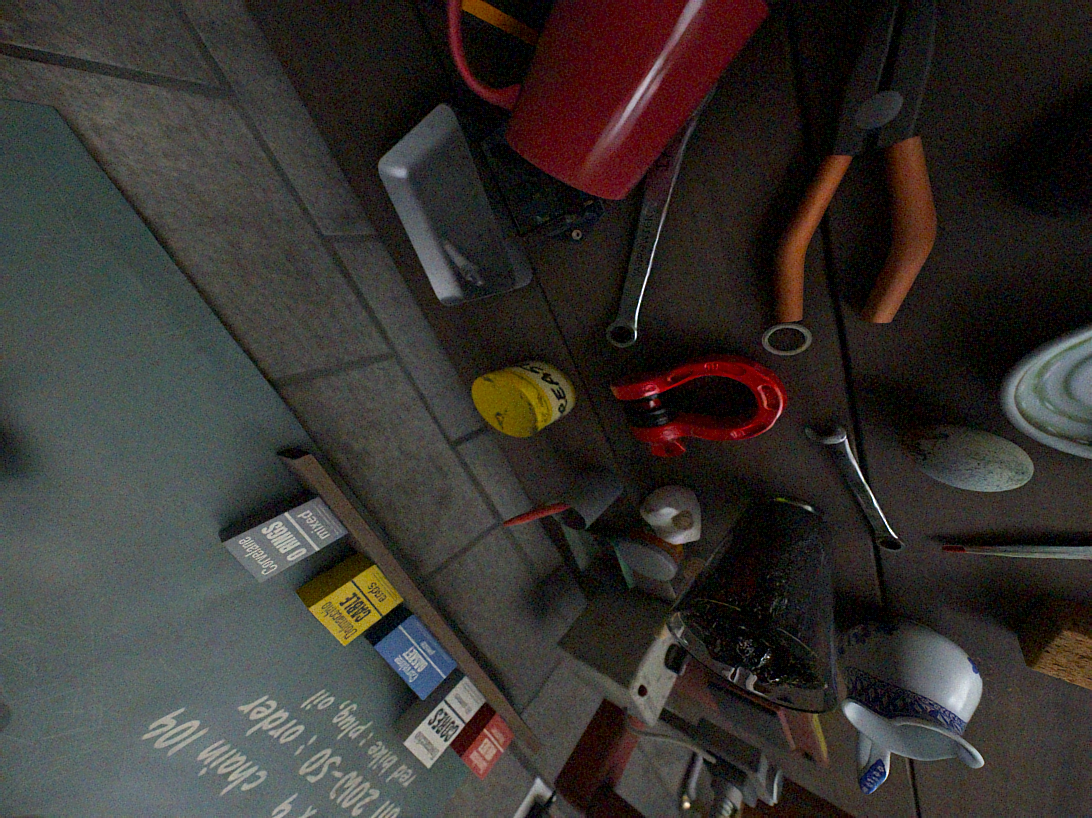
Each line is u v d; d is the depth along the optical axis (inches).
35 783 9.56
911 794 16.09
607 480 15.76
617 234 10.34
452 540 19.51
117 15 12.16
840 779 18.77
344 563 14.07
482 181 10.76
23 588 9.65
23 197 10.12
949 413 8.13
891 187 6.54
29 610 9.69
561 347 13.94
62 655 10.00
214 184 13.59
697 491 13.83
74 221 10.72
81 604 10.29
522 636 22.34
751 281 9.01
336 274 16.36
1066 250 6.07
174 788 11.28
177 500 11.79
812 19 6.32
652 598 19.77
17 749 9.41
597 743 18.29
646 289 10.71
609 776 17.35
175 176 12.86
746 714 18.22
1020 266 6.44
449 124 11.12
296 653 13.71
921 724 8.49
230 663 12.40
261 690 12.92
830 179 6.90
